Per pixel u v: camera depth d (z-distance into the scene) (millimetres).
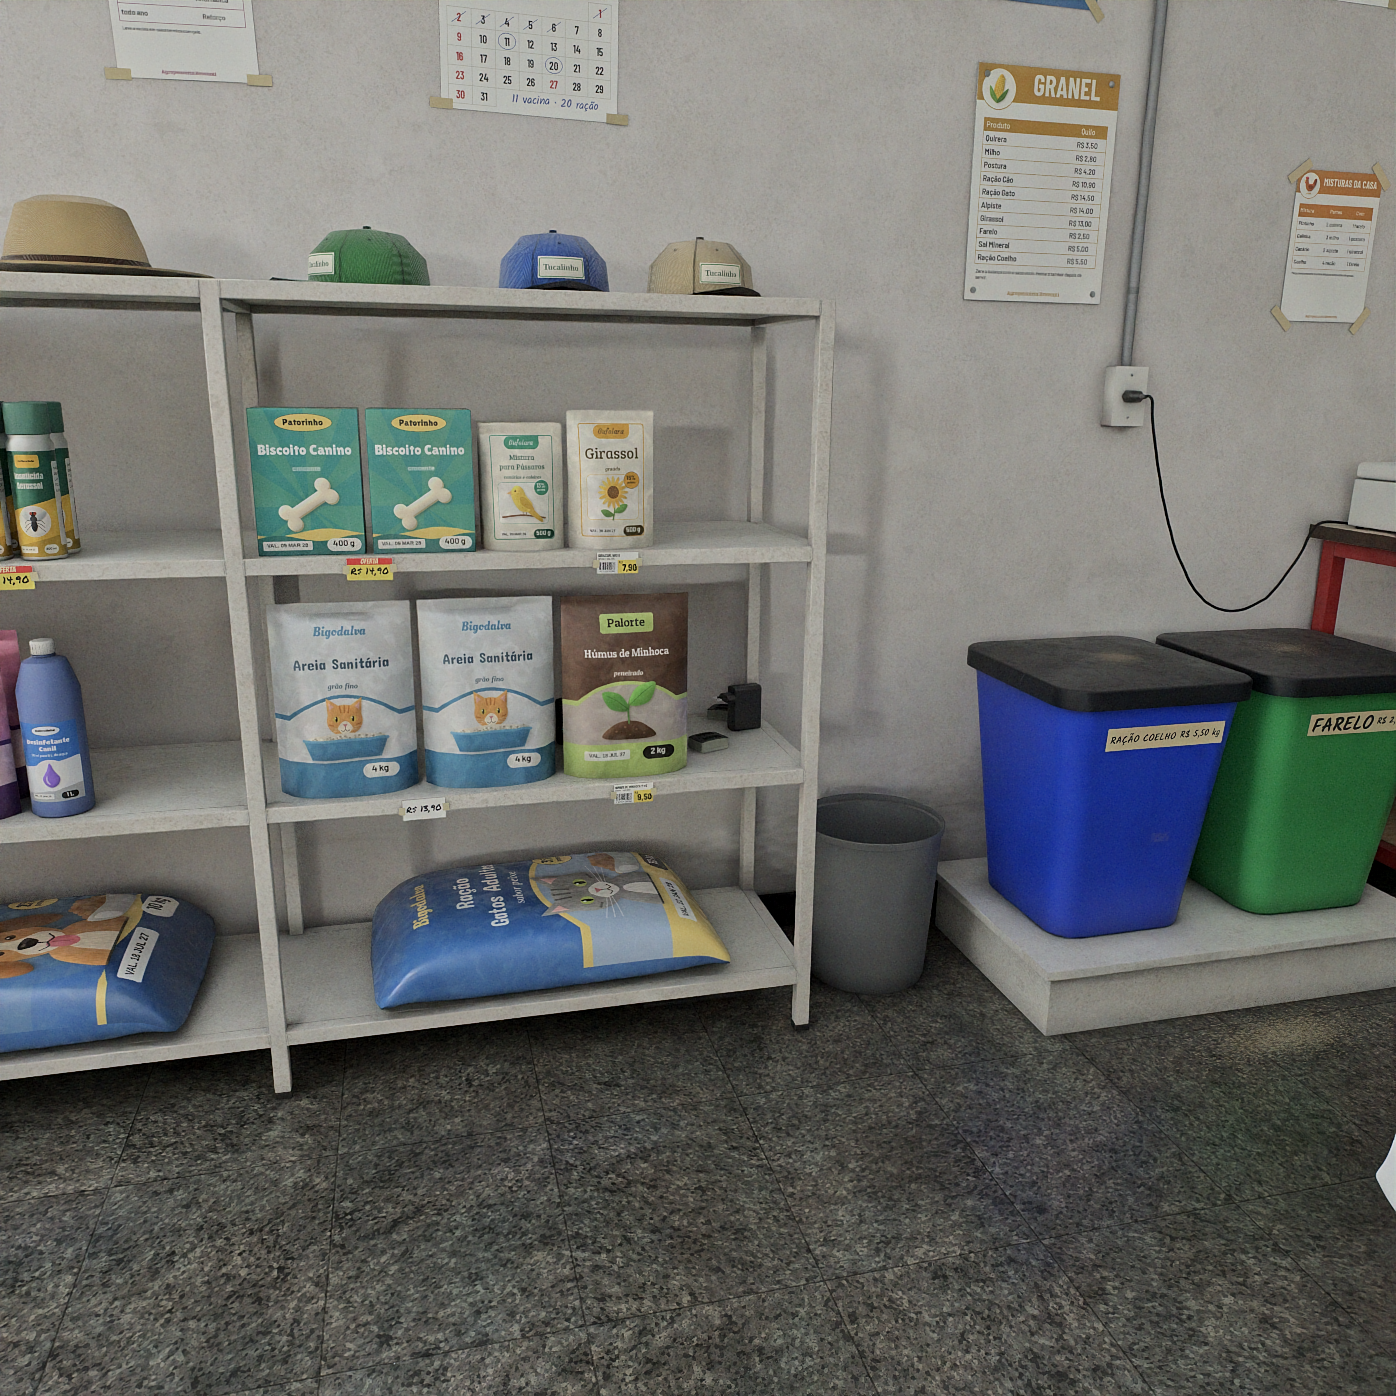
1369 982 2256
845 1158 1747
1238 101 2305
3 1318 1429
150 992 1800
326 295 1595
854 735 2441
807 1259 1543
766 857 2460
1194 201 2334
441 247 2002
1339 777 2180
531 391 2100
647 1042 2050
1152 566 2522
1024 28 2162
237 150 1888
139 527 1992
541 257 1751
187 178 1880
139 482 1974
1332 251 2439
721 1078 1946
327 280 1747
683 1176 1703
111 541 1818
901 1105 1879
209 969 2041
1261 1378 1366
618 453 1790
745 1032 2086
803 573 2321
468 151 1975
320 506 1684
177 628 2048
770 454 2242
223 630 2068
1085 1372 1371
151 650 2046
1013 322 2301
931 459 2329
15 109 1799
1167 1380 1361
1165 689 1994
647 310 1710
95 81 1816
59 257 1584
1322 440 2552
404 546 1727
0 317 1863
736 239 2125
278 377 1988
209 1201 1638
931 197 2197
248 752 1722
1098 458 2423
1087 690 1964
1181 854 2148
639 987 1999
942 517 2367
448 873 2154
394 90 1924
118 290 1531
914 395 2287
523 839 2311
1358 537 2443
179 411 1963
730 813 2413
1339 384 2527
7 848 2068
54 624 1996
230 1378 1347
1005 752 2224
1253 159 2344
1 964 1781
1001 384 2327
